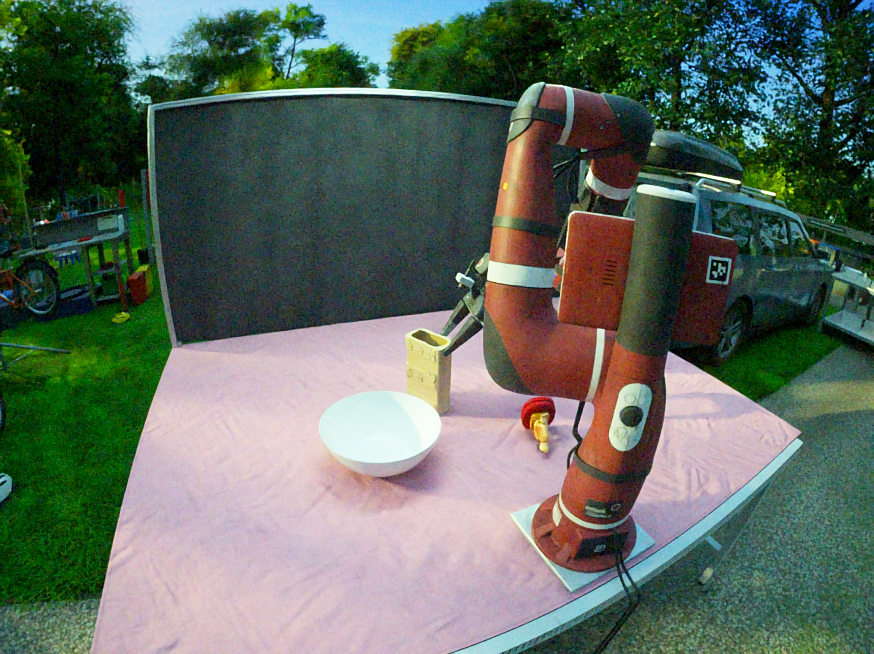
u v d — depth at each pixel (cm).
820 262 362.5
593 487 59.8
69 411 201.5
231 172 123.9
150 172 108.5
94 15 1473.7
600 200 70.4
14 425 173.9
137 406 216.3
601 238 53.0
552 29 1603.7
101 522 131.8
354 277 158.7
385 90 131.5
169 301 130.4
